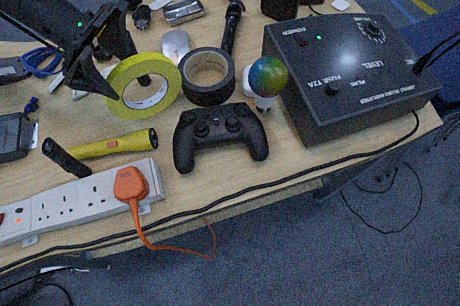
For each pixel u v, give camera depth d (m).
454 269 1.067
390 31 0.440
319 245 1.152
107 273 1.111
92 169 0.427
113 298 1.058
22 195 0.407
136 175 0.359
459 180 1.239
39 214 0.359
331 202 1.228
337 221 1.192
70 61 0.289
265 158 0.403
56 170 0.428
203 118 0.409
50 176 0.423
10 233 0.347
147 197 0.371
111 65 0.519
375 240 1.146
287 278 1.100
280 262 1.128
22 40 1.795
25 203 0.366
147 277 1.110
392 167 1.111
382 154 0.441
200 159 0.431
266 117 0.460
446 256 1.086
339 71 0.392
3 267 0.356
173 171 0.423
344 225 1.183
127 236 0.383
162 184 0.409
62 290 1.044
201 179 0.417
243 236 1.176
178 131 0.403
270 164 0.424
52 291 1.040
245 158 0.429
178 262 1.136
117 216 0.395
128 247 0.995
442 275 1.055
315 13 0.569
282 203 1.232
